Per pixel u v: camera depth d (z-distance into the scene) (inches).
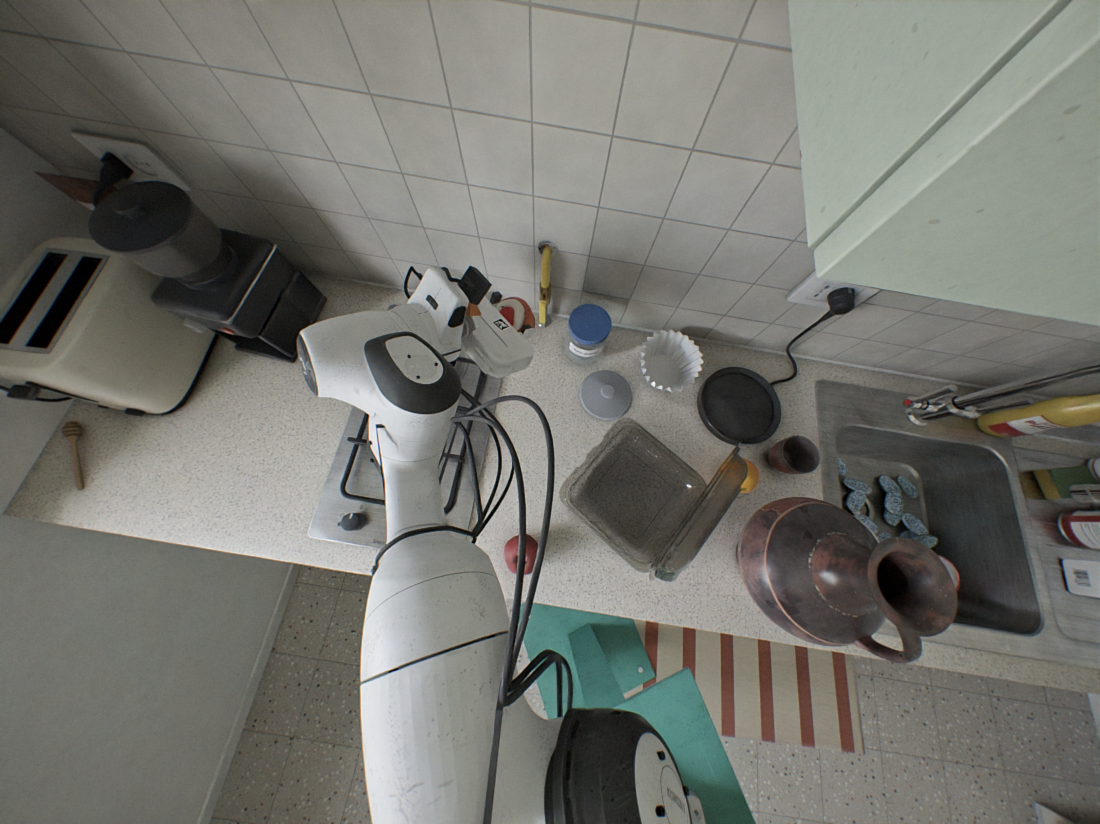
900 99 5.21
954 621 26.13
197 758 43.02
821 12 7.67
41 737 28.10
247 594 46.49
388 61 14.90
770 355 31.37
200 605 40.00
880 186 5.39
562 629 54.68
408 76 15.32
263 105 17.54
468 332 19.92
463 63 14.55
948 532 32.44
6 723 25.99
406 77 15.37
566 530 25.85
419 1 12.94
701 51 13.03
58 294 21.18
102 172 21.28
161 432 26.31
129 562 32.20
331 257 28.56
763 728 52.67
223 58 15.80
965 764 52.90
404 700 8.20
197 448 26.11
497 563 24.90
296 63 15.52
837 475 28.23
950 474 33.07
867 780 51.58
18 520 24.88
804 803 50.33
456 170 19.29
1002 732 54.42
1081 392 29.98
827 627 18.40
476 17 13.11
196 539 24.27
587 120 15.86
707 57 13.16
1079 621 26.13
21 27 15.89
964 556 30.98
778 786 50.76
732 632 24.43
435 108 16.40
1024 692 56.29
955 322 24.38
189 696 40.53
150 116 19.10
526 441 27.71
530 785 8.52
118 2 14.42
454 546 11.21
